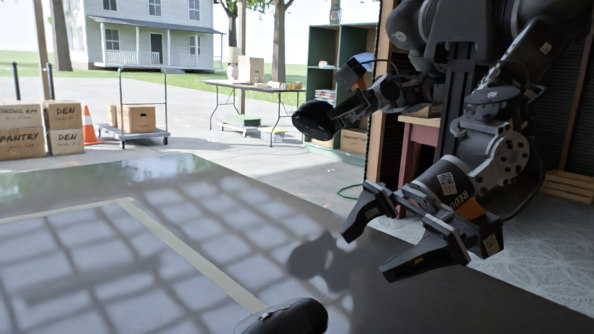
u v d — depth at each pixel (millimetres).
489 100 506
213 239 652
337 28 4749
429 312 485
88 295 485
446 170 452
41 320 436
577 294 2059
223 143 5315
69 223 686
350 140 4583
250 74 5777
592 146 3752
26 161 3993
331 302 496
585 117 3761
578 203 3541
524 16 720
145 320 445
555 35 659
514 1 732
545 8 678
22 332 416
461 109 860
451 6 807
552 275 2242
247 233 681
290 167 4269
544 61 651
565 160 3850
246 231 689
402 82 1025
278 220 744
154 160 1126
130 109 4692
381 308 489
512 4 733
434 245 391
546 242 2680
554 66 3888
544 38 656
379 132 2840
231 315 461
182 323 443
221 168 1078
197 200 827
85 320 440
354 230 496
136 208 767
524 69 662
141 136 4764
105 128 5023
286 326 421
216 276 541
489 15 756
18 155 4024
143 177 964
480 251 478
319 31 4809
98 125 5213
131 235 652
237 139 5629
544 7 679
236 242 646
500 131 446
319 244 654
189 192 874
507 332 455
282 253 616
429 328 455
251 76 5797
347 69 904
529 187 3966
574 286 2136
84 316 446
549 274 2251
